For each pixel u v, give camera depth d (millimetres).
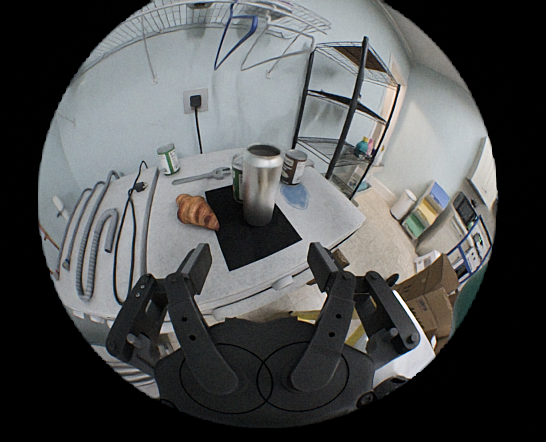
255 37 312
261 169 191
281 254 256
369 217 1573
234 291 194
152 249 212
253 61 415
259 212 257
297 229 305
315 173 504
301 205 363
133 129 363
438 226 817
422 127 933
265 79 508
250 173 201
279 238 282
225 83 453
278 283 257
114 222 208
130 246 200
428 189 1049
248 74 460
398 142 1457
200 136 583
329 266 72
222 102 516
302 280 380
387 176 1851
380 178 1999
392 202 1833
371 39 313
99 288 88
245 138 711
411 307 315
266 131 737
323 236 297
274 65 424
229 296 203
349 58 393
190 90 401
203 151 646
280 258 250
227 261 231
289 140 853
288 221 318
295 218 329
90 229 167
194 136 567
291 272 265
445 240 624
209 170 440
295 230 301
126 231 221
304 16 224
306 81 543
